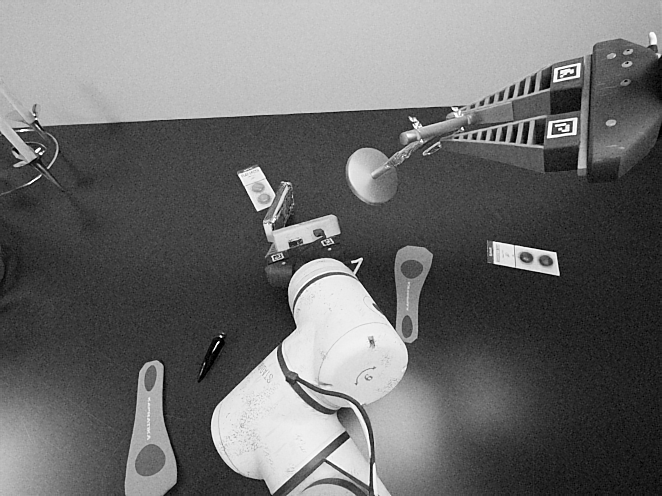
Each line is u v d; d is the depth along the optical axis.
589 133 0.250
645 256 0.705
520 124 0.283
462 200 0.787
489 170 0.838
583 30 0.819
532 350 0.603
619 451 0.521
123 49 0.782
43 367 0.591
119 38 0.761
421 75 0.888
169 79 0.849
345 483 0.301
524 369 0.586
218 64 0.826
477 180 0.820
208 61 0.818
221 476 0.506
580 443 0.527
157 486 0.491
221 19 0.744
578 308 0.645
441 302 0.653
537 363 0.591
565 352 0.601
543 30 0.812
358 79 0.885
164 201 0.789
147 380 0.573
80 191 0.807
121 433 0.537
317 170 0.840
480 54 0.851
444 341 0.612
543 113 0.304
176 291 0.667
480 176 0.827
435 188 0.807
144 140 0.902
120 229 0.747
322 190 0.805
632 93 0.243
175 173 0.837
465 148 0.316
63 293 0.666
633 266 0.693
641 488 0.496
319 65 0.846
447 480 0.502
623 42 0.271
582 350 0.603
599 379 0.577
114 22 0.734
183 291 0.667
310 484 0.314
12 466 0.514
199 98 0.898
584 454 0.519
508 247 0.716
